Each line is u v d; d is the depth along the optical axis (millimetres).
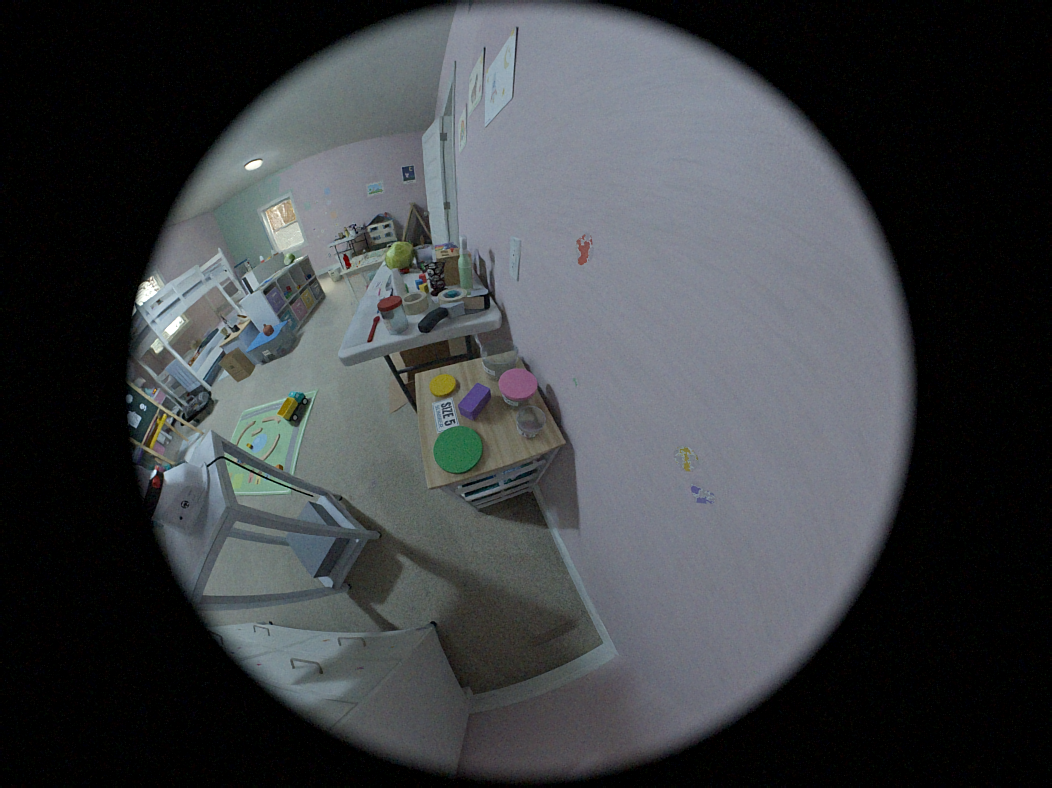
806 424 65
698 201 94
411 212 3065
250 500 593
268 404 1069
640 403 239
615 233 190
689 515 179
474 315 655
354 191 2399
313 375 1335
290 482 508
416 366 801
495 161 387
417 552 735
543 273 376
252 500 600
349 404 1204
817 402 56
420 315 645
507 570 734
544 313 424
